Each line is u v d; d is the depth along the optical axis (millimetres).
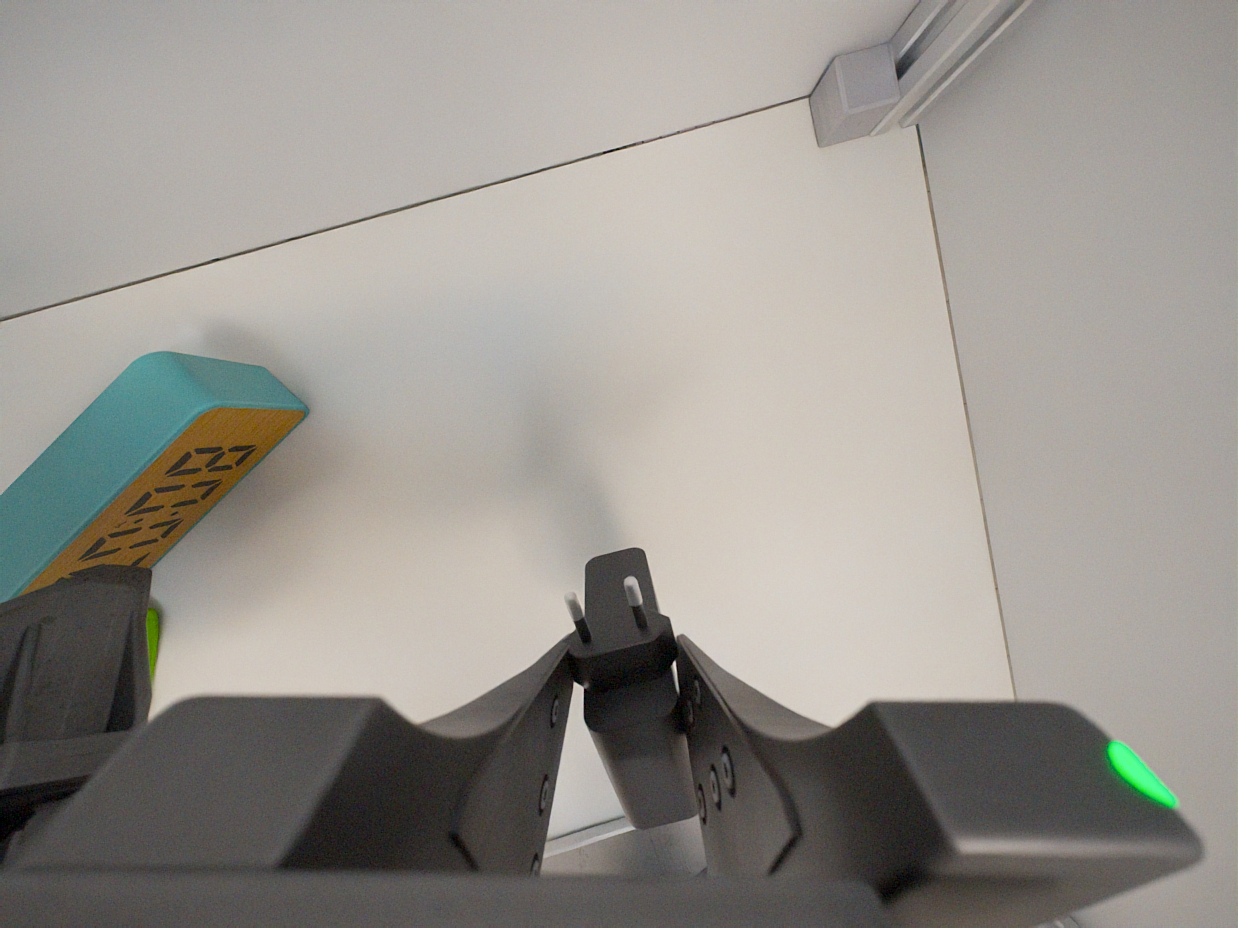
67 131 130
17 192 145
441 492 234
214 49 120
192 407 162
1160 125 141
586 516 241
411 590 240
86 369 214
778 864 57
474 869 59
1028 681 261
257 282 214
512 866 74
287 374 221
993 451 238
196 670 237
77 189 151
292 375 221
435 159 187
